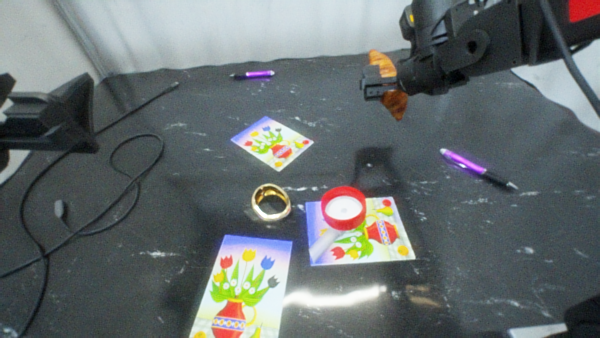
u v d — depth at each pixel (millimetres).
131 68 853
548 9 184
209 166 532
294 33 808
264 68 827
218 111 670
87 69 779
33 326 342
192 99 718
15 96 177
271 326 326
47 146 186
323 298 347
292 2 744
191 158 552
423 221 419
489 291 343
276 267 378
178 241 417
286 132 594
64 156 578
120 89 780
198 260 393
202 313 340
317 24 797
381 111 634
